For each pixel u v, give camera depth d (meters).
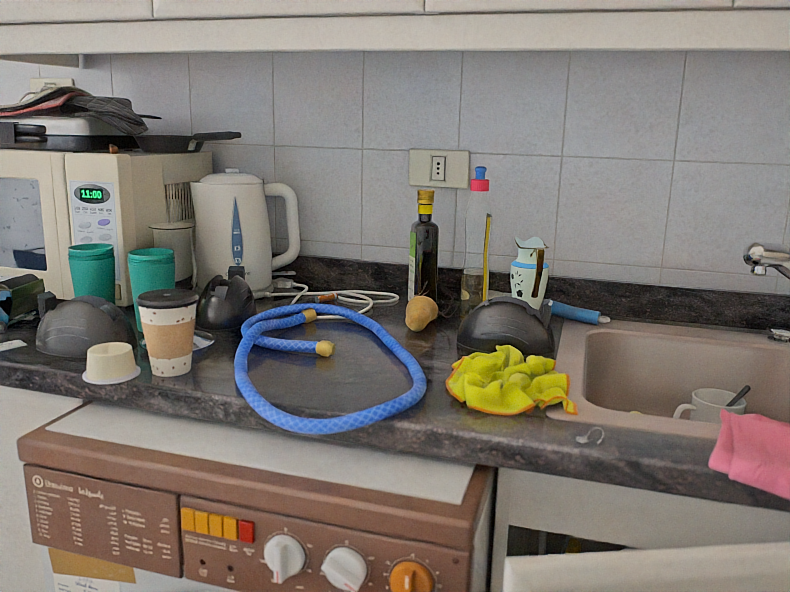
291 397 0.885
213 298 1.155
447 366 1.014
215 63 1.450
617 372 1.211
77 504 0.865
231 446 0.854
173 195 1.342
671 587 0.654
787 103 1.165
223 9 1.054
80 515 0.868
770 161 1.193
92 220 1.213
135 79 1.513
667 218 1.264
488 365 0.955
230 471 0.799
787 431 0.778
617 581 0.645
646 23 0.908
